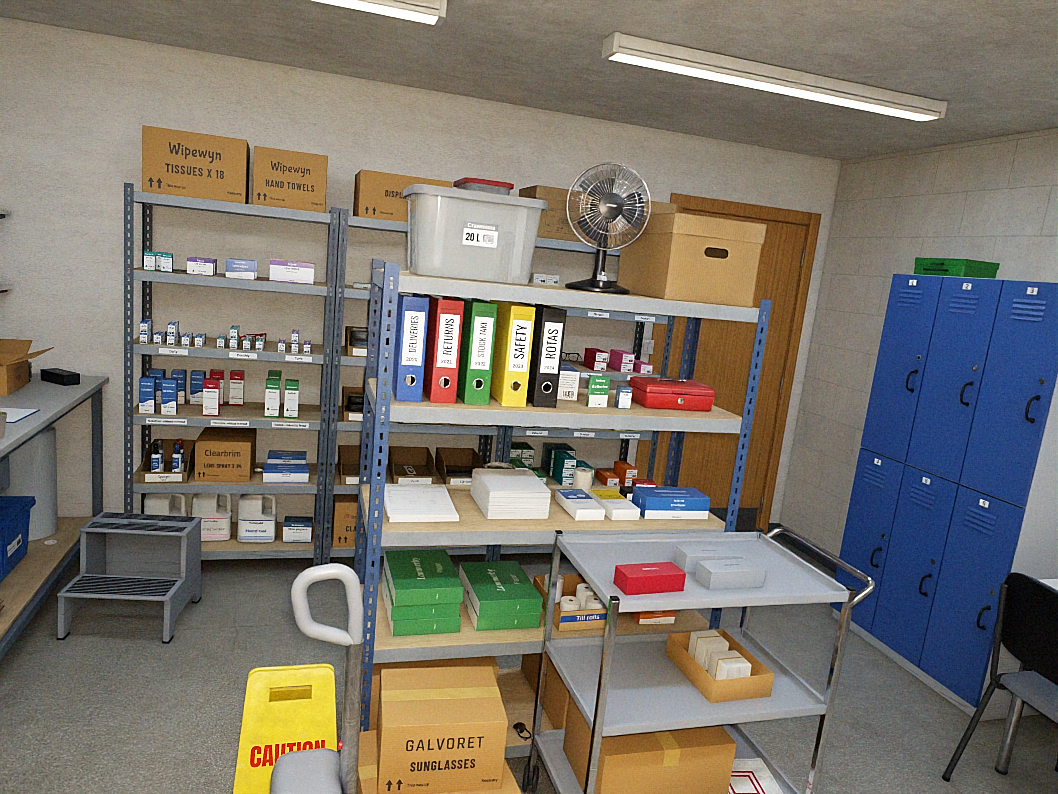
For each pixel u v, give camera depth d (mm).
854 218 4440
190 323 3703
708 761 2035
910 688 3208
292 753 1456
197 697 2639
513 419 2124
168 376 3724
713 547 2113
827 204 4608
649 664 2189
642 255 2376
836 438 4506
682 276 2219
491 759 1895
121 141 3455
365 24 2789
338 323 3501
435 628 2271
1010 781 2642
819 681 3188
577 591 2516
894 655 3437
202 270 3337
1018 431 2857
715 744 2035
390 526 2129
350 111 3711
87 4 2905
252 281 3356
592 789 1850
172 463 3512
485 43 2874
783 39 2472
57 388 3266
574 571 4077
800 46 2525
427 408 2044
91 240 3504
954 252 3738
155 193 3174
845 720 2915
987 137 3566
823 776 2563
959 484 3115
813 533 4670
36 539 3370
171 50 3437
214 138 3219
